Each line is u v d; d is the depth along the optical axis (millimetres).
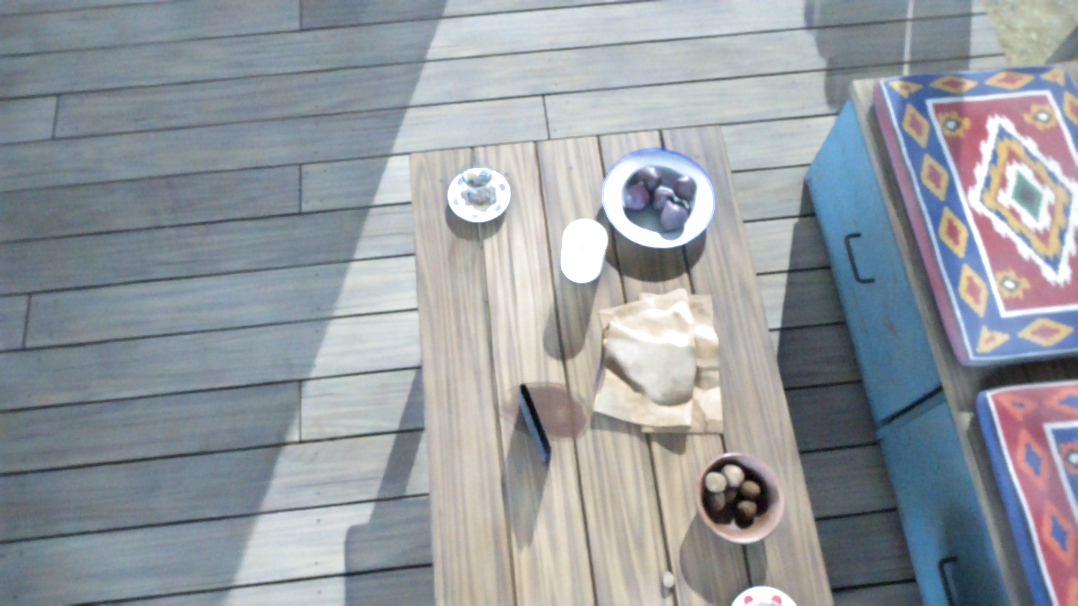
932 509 1568
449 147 2113
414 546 1726
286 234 2012
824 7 2304
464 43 2246
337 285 1959
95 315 1925
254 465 1790
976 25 2283
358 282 1963
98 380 1863
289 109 2157
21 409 1845
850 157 1768
